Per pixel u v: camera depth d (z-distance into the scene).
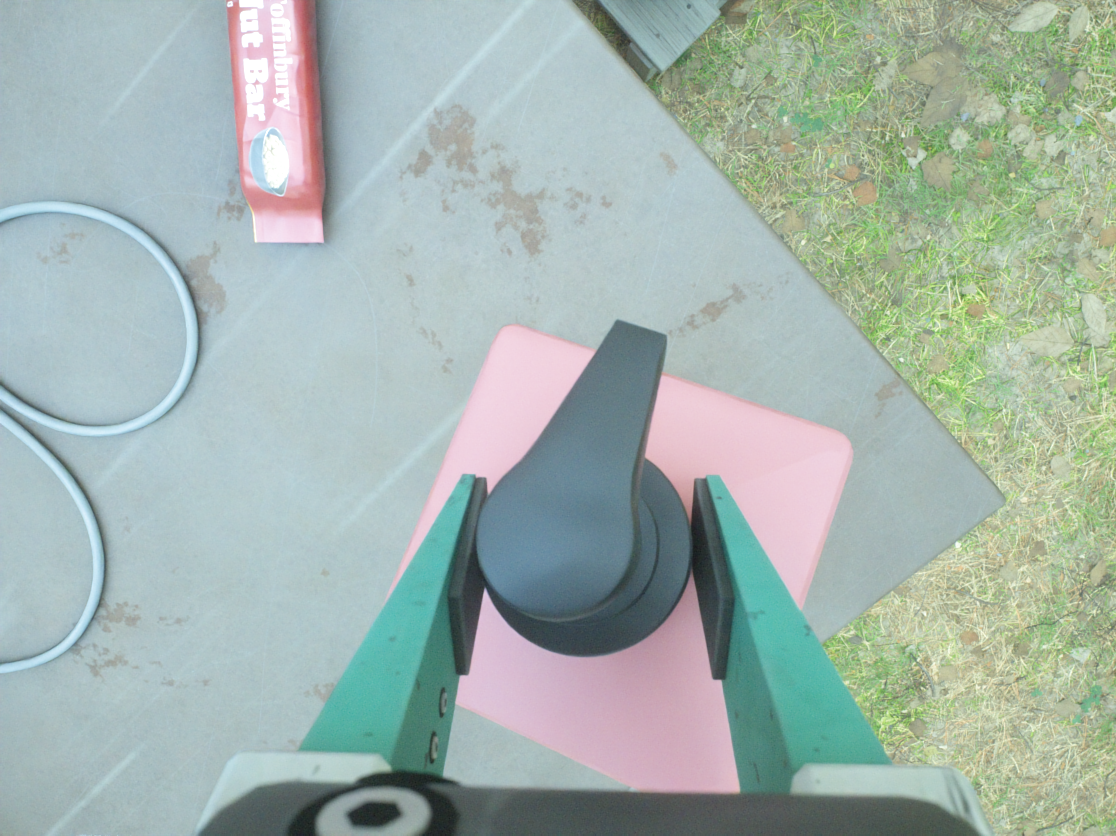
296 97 0.304
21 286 0.351
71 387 0.362
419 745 0.092
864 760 0.077
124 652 0.396
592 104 0.318
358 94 0.322
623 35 1.092
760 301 0.334
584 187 0.327
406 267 0.339
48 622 0.395
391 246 0.337
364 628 0.385
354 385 0.354
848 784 0.070
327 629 0.386
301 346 0.351
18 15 0.321
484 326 0.344
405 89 0.321
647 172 0.324
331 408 0.357
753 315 0.336
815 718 0.083
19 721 0.411
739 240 0.329
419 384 0.352
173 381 0.358
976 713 1.331
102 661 0.399
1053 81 1.076
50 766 0.417
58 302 0.352
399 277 0.340
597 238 0.332
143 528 0.378
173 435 0.365
